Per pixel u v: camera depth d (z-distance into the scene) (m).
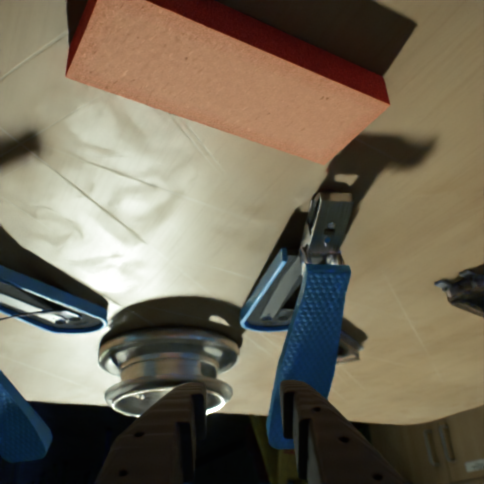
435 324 0.397
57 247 0.277
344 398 0.560
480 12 0.171
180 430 0.107
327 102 0.182
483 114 0.211
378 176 0.241
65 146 0.213
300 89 0.177
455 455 2.112
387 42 0.179
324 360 0.272
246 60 0.166
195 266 0.303
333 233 0.249
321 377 0.278
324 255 0.272
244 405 0.563
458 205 0.264
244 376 0.479
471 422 2.074
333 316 0.258
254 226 0.271
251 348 0.420
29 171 0.225
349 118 0.190
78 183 0.234
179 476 0.104
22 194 0.238
